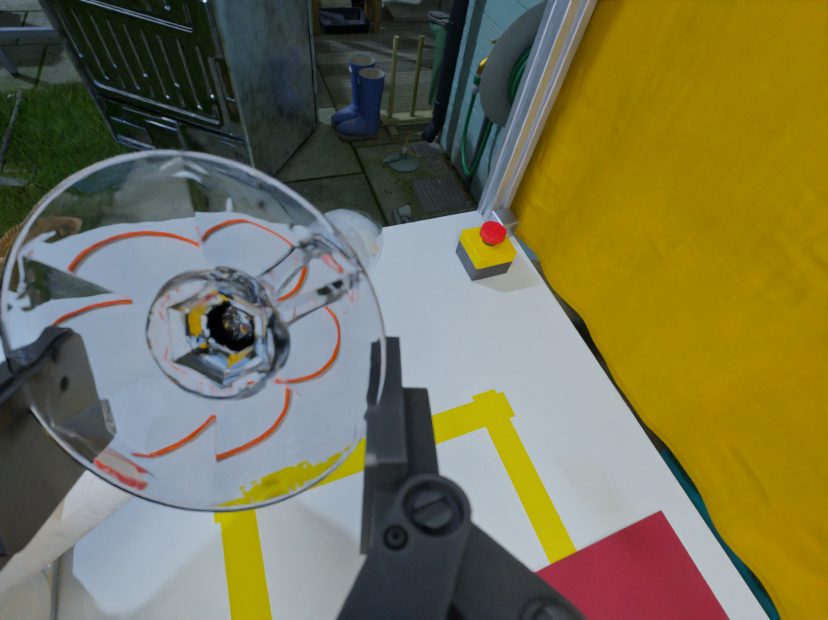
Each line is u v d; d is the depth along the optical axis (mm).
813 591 406
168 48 1384
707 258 423
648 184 465
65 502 259
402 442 68
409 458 75
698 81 386
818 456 375
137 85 1568
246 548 419
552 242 653
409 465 74
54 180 1718
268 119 1664
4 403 70
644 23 428
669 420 513
